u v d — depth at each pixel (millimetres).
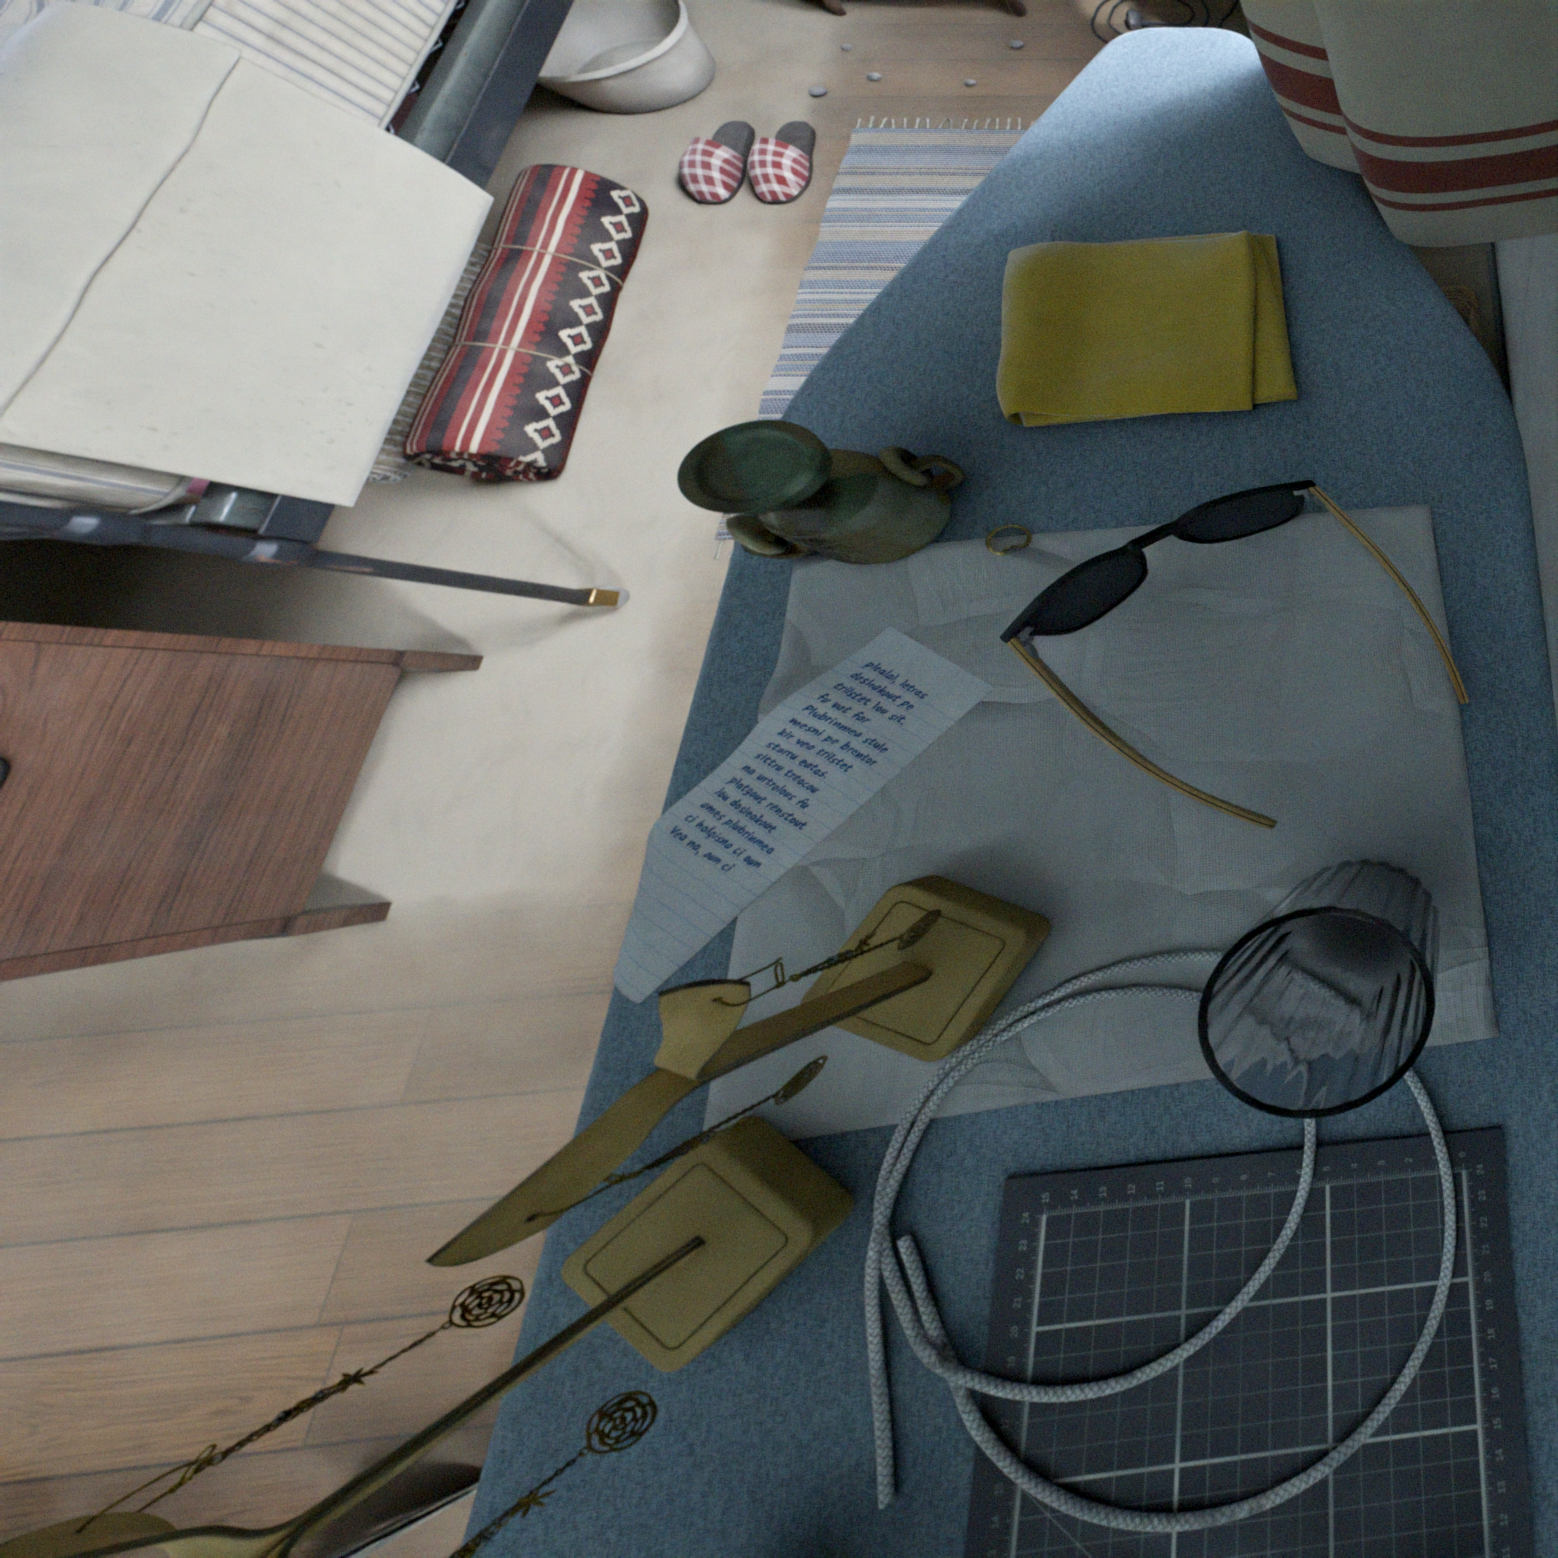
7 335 682
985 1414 251
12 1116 917
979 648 340
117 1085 932
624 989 289
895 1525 243
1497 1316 267
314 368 861
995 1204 272
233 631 1121
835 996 243
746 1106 278
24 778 769
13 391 678
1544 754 338
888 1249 264
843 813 313
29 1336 851
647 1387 251
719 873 303
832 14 1613
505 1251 897
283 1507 815
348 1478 825
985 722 329
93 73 755
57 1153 907
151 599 1131
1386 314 414
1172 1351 258
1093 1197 272
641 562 1187
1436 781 330
